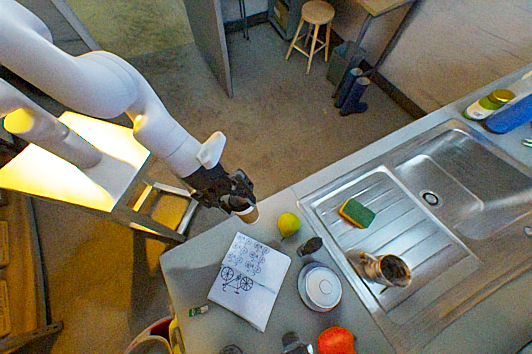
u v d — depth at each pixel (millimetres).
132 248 1462
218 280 625
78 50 2026
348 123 2016
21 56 265
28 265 1296
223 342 575
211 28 1648
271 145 1871
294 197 755
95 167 807
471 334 619
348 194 774
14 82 2002
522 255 711
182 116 1960
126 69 320
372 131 1986
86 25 2376
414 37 1818
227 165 1764
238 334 583
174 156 363
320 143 1904
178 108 1998
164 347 1131
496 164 879
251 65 2297
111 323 1297
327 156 1848
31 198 1585
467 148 925
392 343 592
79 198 756
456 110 960
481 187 947
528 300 663
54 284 1373
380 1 1509
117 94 292
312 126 1983
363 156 843
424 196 967
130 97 319
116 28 2398
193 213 1577
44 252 1444
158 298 1348
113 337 1272
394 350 589
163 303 1338
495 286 667
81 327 1290
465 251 710
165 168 1726
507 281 676
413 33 1814
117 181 787
